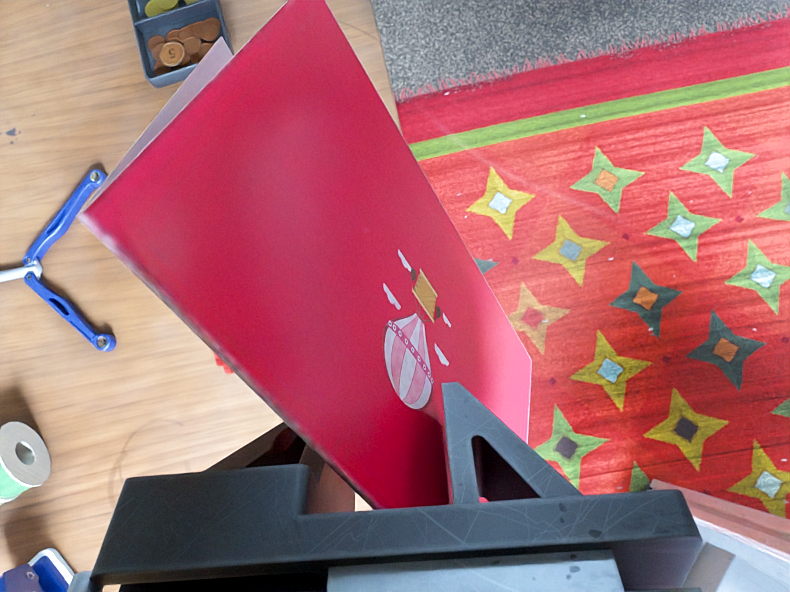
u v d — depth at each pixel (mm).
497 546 82
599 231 1257
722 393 1170
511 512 85
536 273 1253
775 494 1126
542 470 117
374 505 117
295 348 107
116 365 533
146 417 521
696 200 1249
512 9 1382
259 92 116
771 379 1166
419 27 1397
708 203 1245
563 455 1177
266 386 98
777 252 1212
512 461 120
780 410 1153
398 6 1413
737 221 1232
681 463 1153
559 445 1182
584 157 1292
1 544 512
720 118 1279
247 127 110
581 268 1246
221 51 153
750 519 764
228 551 86
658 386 1184
